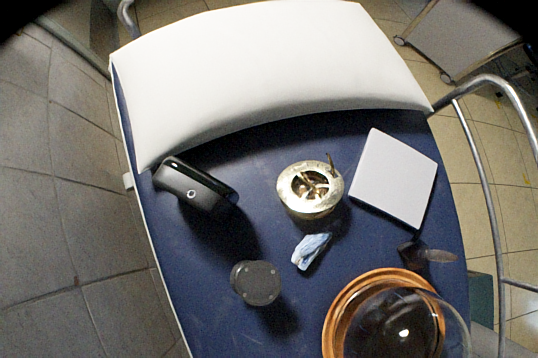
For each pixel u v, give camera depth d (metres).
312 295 0.473
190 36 0.202
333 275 0.460
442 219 0.414
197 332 0.496
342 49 0.217
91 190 0.408
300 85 0.264
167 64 0.230
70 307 0.335
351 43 0.210
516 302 1.253
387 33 0.638
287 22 0.191
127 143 0.362
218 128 0.313
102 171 0.449
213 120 0.297
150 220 0.420
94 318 0.391
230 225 0.428
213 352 0.511
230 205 0.358
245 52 0.224
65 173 0.322
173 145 0.320
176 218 0.421
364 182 0.381
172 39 0.204
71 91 0.280
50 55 0.158
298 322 0.490
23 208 0.235
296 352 0.510
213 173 0.393
